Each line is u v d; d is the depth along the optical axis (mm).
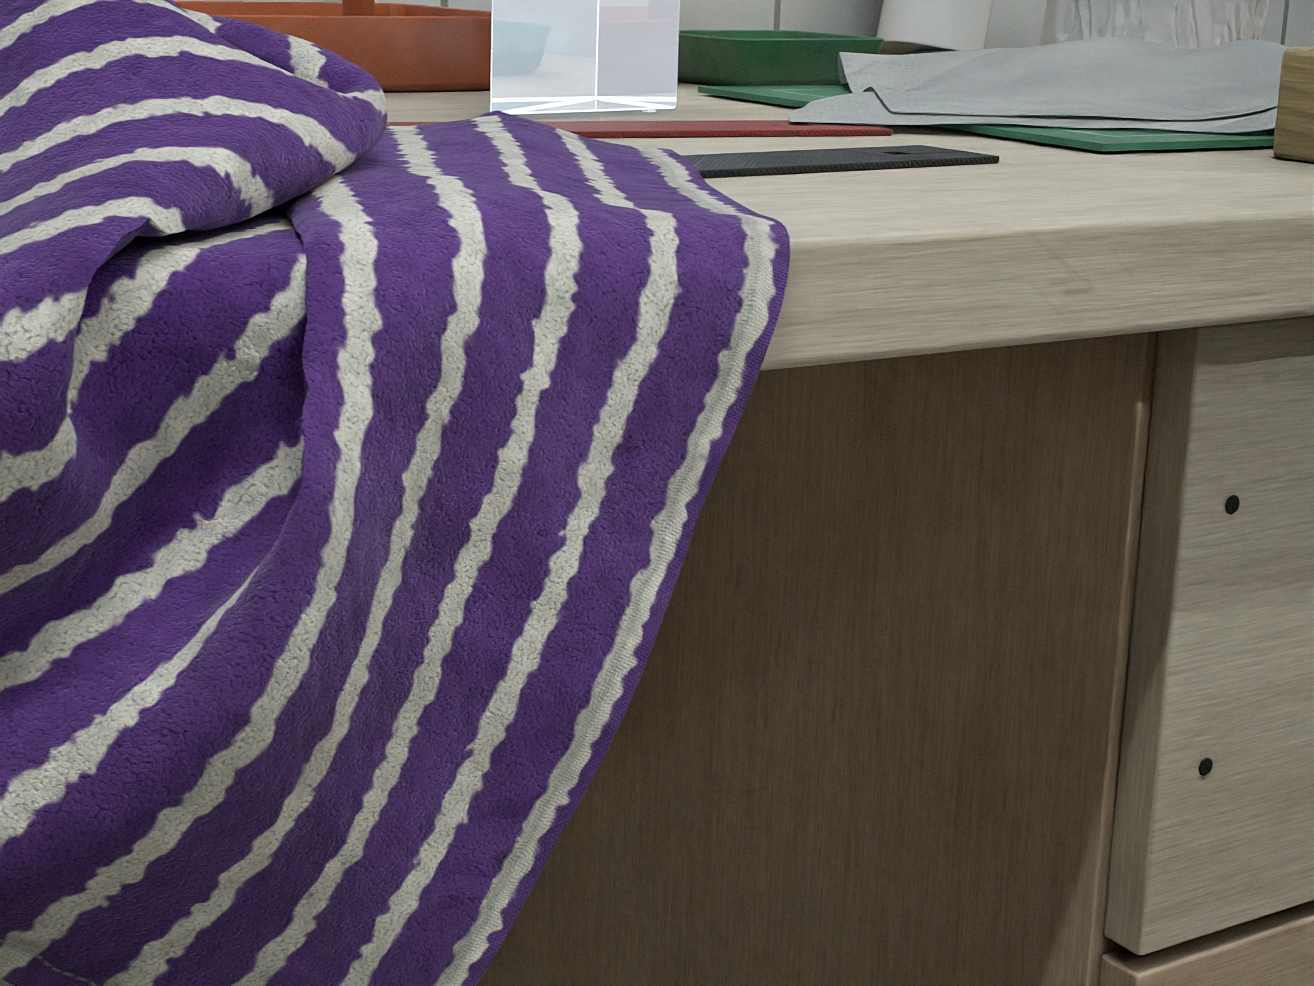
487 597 437
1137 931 625
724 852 802
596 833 883
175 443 398
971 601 666
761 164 595
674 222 455
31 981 402
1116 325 528
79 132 419
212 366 395
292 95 451
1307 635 635
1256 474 606
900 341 491
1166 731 610
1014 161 651
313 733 401
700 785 811
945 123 729
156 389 391
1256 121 743
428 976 454
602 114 770
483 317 420
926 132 741
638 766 848
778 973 779
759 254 459
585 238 439
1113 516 610
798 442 735
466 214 427
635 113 779
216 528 407
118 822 383
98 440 387
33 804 382
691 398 456
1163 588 602
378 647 413
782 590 752
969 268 497
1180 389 588
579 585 449
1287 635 630
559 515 442
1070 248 514
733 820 794
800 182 575
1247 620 618
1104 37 875
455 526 426
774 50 921
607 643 457
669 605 816
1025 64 847
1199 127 742
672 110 798
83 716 387
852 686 723
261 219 454
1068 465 623
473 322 418
